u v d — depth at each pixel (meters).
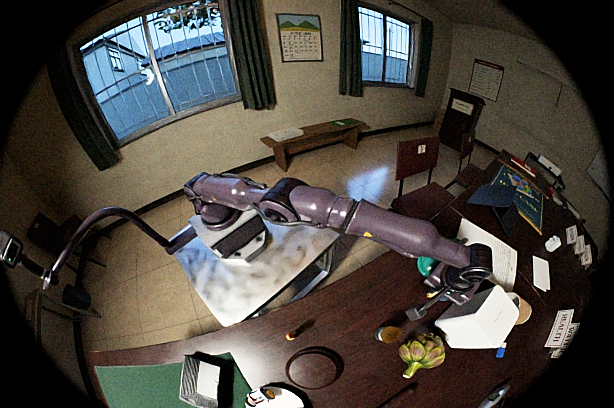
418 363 0.180
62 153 0.656
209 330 0.842
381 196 1.606
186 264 0.598
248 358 0.265
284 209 0.234
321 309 0.350
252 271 0.575
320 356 0.253
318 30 1.097
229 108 1.459
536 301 0.186
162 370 0.202
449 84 2.340
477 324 0.155
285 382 0.222
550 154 1.074
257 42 0.988
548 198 0.453
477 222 0.462
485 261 0.146
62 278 0.663
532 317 0.158
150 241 1.392
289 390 0.206
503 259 0.338
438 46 1.569
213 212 0.462
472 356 0.176
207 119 1.431
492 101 1.737
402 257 0.422
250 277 0.559
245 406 0.166
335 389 0.203
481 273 0.144
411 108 2.561
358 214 0.197
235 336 0.305
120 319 0.772
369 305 0.344
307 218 0.233
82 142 0.739
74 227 0.884
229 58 1.131
